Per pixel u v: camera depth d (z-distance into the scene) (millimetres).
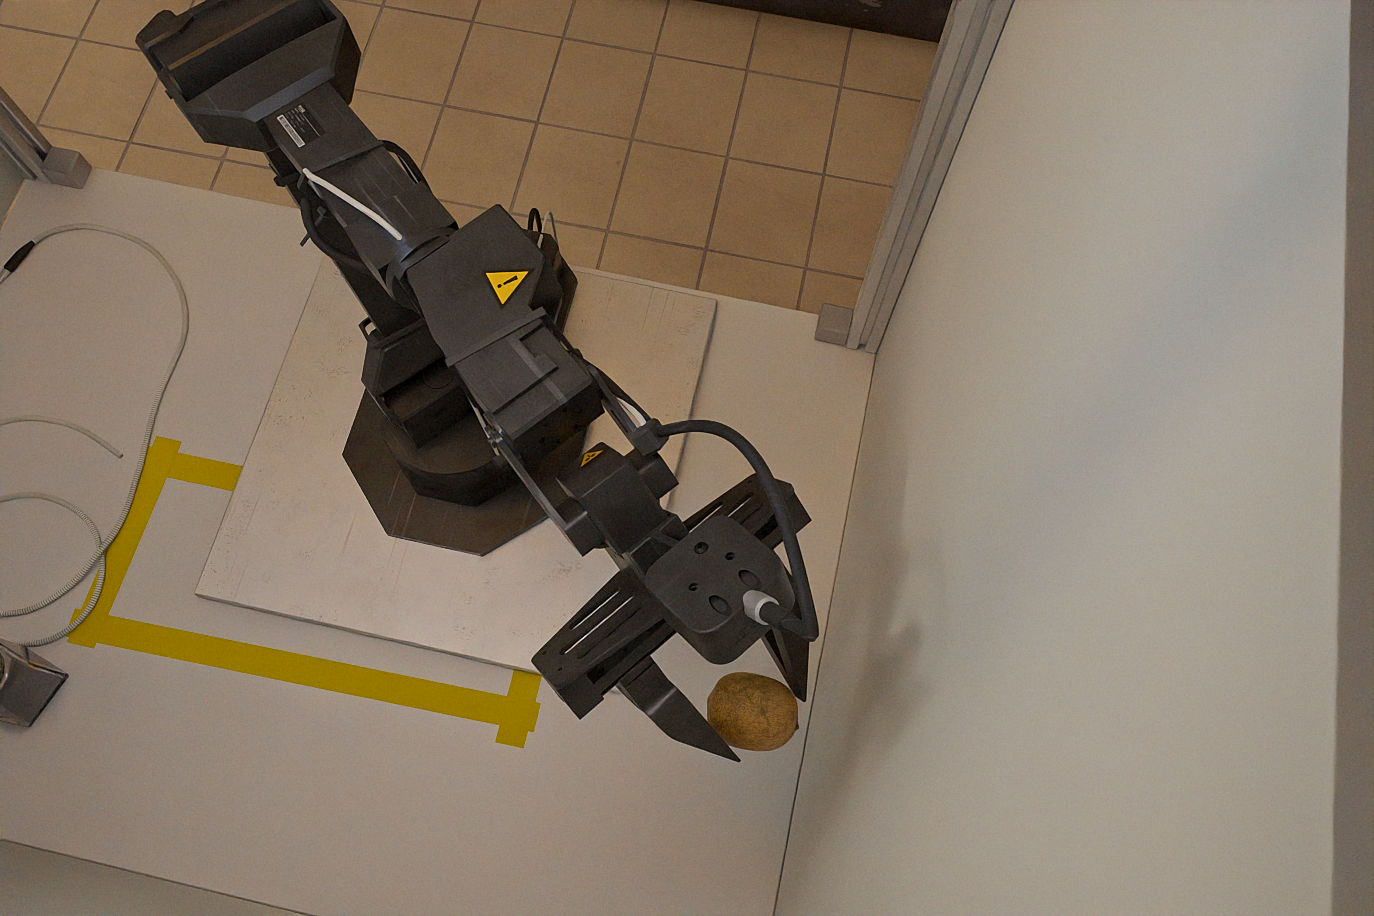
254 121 590
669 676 939
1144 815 209
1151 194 288
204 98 596
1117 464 269
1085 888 231
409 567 957
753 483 573
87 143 2135
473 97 2183
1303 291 189
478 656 932
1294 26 218
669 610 449
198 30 627
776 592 448
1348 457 105
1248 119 232
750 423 1020
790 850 858
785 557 977
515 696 932
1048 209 412
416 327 822
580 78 2202
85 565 956
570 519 497
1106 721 239
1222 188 238
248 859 885
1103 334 304
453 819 898
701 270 2058
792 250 2074
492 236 531
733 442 437
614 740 921
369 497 969
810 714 931
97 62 2200
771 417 1022
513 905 876
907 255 879
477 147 2143
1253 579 185
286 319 1051
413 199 555
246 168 2120
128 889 774
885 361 938
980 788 332
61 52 2207
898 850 436
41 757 910
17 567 965
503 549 964
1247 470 196
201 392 1024
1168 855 195
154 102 2170
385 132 2152
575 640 539
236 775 907
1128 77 337
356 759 913
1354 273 111
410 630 939
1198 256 244
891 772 489
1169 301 256
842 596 876
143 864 883
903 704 495
